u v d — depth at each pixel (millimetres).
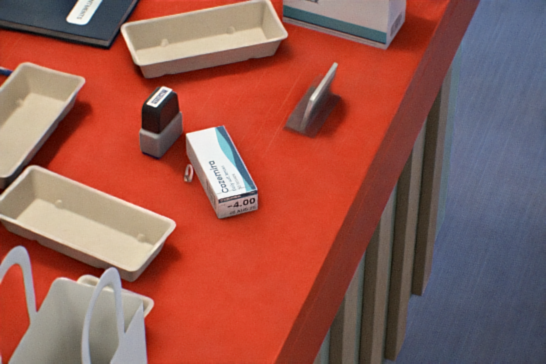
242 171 2042
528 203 3371
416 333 3099
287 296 1928
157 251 1968
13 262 1476
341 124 2164
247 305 1917
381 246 2331
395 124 2202
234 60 2255
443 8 2359
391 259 2552
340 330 2214
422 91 2337
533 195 3390
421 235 2723
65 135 2144
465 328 3110
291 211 2038
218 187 2019
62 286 1607
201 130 2101
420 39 2303
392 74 2244
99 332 1636
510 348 3072
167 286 1940
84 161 2106
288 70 2249
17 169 2060
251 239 2000
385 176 2222
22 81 2191
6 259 1458
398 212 2482
